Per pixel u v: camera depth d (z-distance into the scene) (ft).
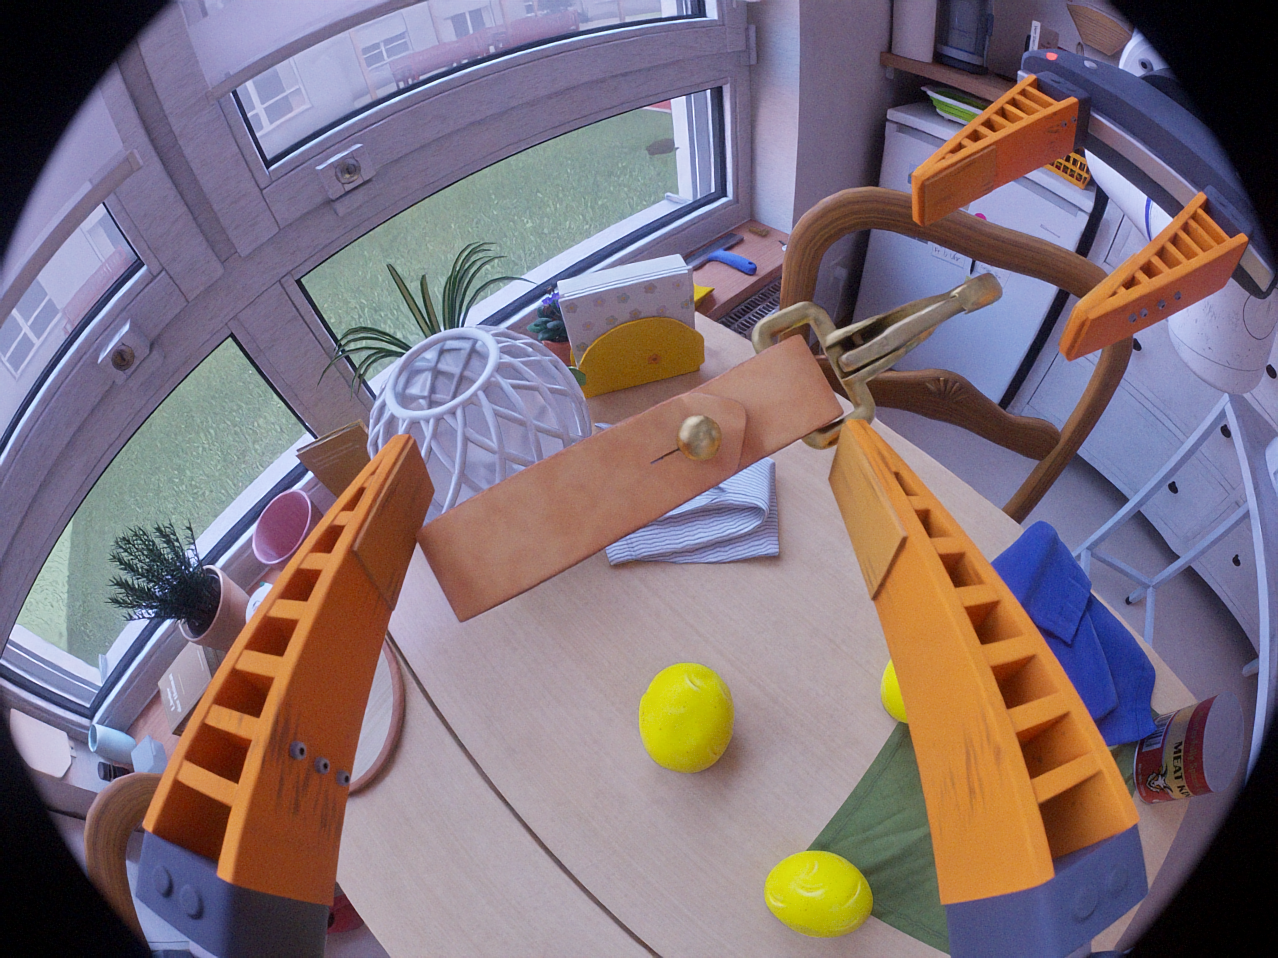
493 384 1.060
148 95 0.626
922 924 0.738
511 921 0.882
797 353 0.324
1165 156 0.205
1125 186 0.618
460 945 0.836
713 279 3.092
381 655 1.271
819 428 0.324
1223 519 2.130
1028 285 2.858
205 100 0.812
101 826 0.512
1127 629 0.983
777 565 1.345
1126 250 2.059
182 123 0.800
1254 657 2.055
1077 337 0.248
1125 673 0.917
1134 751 0.797
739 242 3.330
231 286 1.403
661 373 1.739
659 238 3.054
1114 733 0.832
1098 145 0.297
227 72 0.776
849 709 1.105
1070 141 0.300
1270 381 1.253
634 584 1.366
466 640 1.324
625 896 0.913
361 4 0.932
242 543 2.090
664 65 2.100
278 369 1.786
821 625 1.236
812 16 1.948
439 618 1.368
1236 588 2.094
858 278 4.782
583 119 2.090
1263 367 0.373
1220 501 2.121
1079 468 3.904
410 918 0.875
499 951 0.830
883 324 0.349
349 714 0.216
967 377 3.955
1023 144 0.297
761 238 3.342
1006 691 0.188
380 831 1.021
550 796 1.073
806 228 1.607
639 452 0.314
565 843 1.002
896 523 0.244
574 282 1.462
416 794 1.084
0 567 0.767
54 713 1.154
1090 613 1.042
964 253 1.459
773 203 3.257
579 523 0.295
